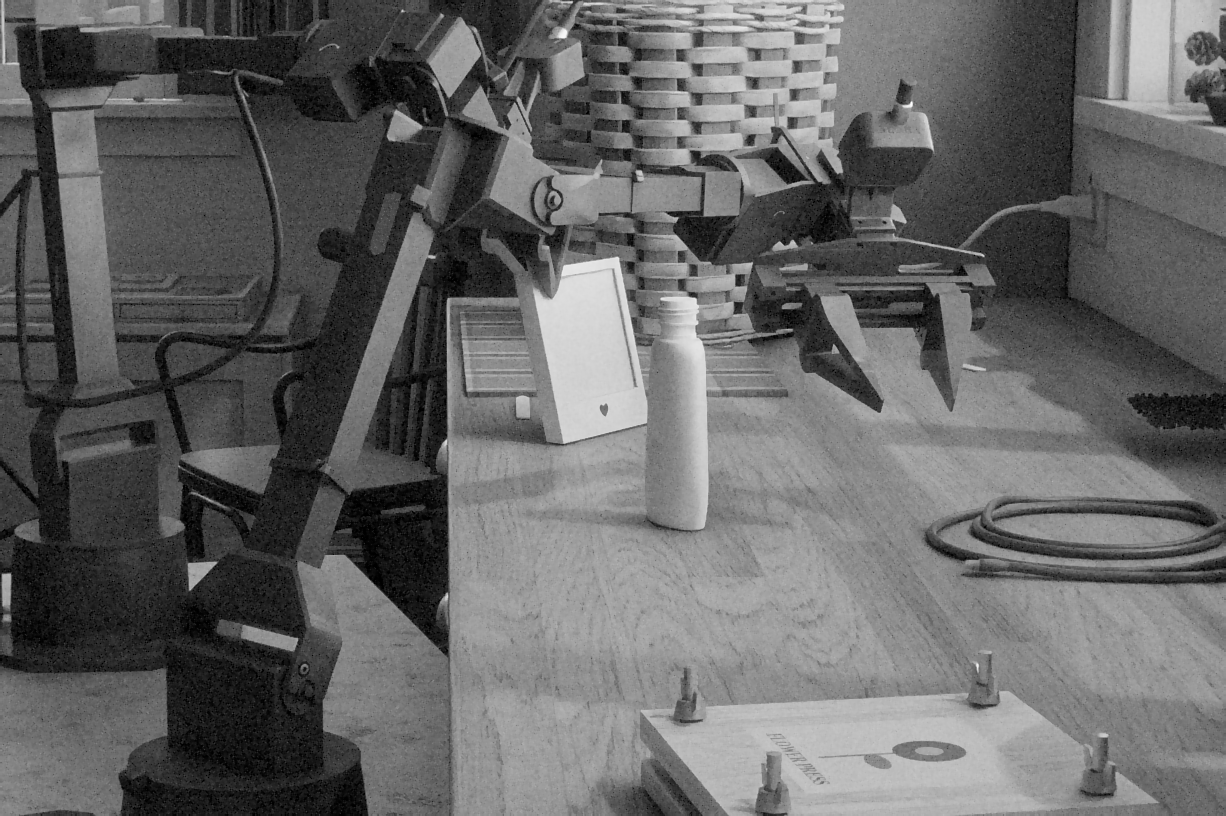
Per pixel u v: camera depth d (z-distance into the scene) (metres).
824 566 1.581
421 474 3.960
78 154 2.045
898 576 1.558
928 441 1.977
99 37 1.946
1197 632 1.437
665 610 1.475
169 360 5.128
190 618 1.529
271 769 1.467
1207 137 2.200
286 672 1.462
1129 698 1.311
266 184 1.987
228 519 5.191
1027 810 1.035
